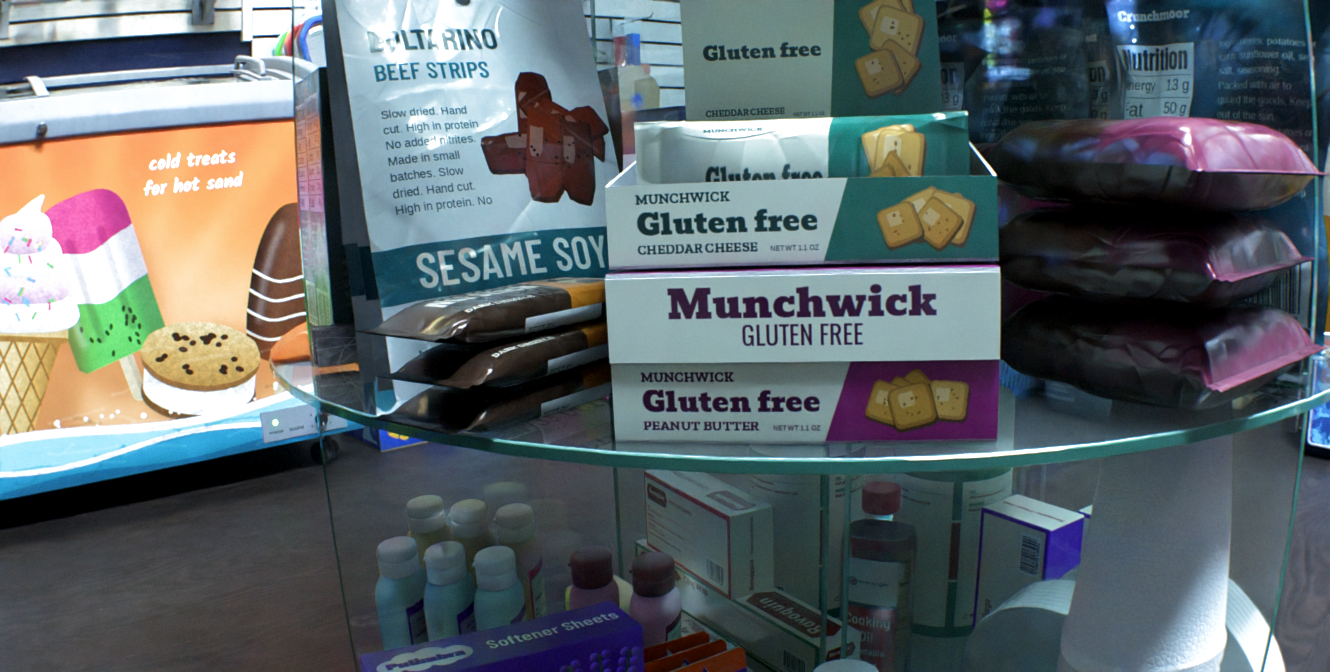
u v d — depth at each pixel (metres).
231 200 1.762
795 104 0.504
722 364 0.352
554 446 0.365
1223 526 0.388
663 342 0.354
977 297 0.327
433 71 0.490
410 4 0.500
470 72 0.500
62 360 1.563
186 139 1.686
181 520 1.648
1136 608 0.395
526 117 0.507
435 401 0.384
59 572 1.372
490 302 0.383
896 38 0.487
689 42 0.509
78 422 1.591
